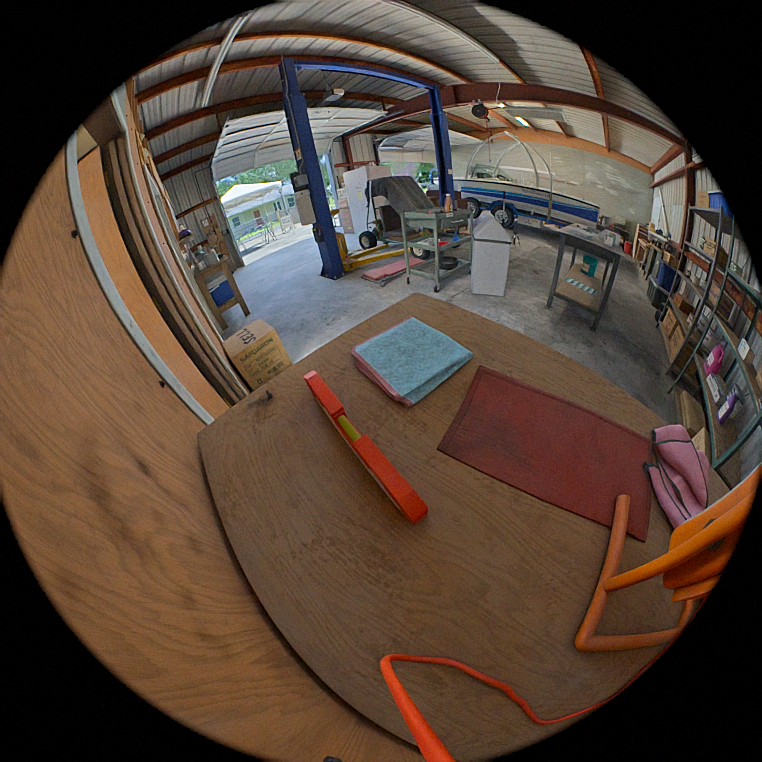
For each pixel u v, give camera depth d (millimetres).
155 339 828
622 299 2020
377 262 3404
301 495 227
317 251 4733
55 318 60
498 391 280
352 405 304
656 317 1587
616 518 128
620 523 119
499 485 202
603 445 193
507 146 5138
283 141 3655
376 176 3673
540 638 84
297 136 1686
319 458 257
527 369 299
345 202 4986
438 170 3432
